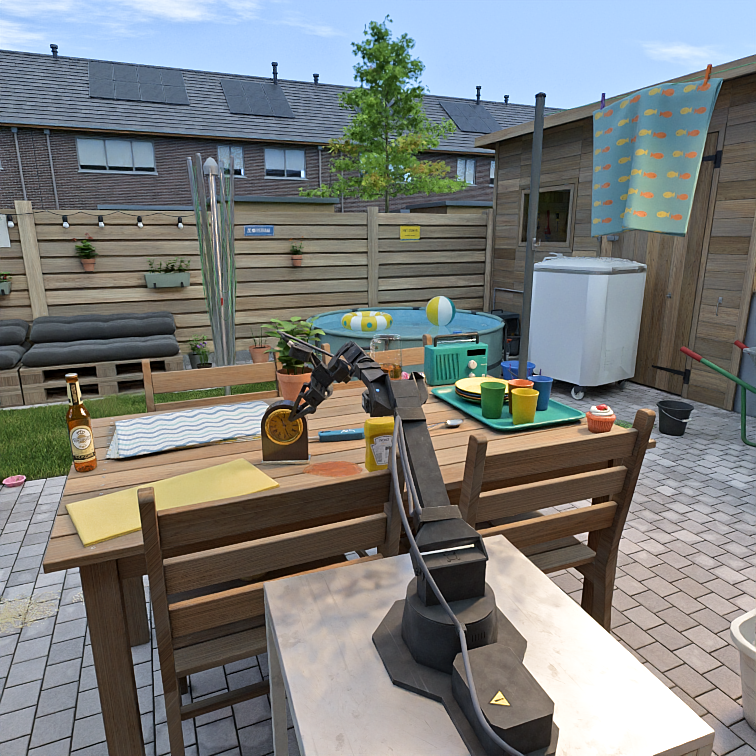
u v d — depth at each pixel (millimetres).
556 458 1167
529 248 2900
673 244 4271
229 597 983
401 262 6070
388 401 894
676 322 4316
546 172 5501
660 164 2147
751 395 3854
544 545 1462
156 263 5103
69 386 1194
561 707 670
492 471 1114
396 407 873
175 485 1164
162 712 1484
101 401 4185
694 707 1491
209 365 4978
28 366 4205
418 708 670
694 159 2017
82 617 1861
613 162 2330
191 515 886
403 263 6104
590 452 1199
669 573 2082
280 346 1665
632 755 607
